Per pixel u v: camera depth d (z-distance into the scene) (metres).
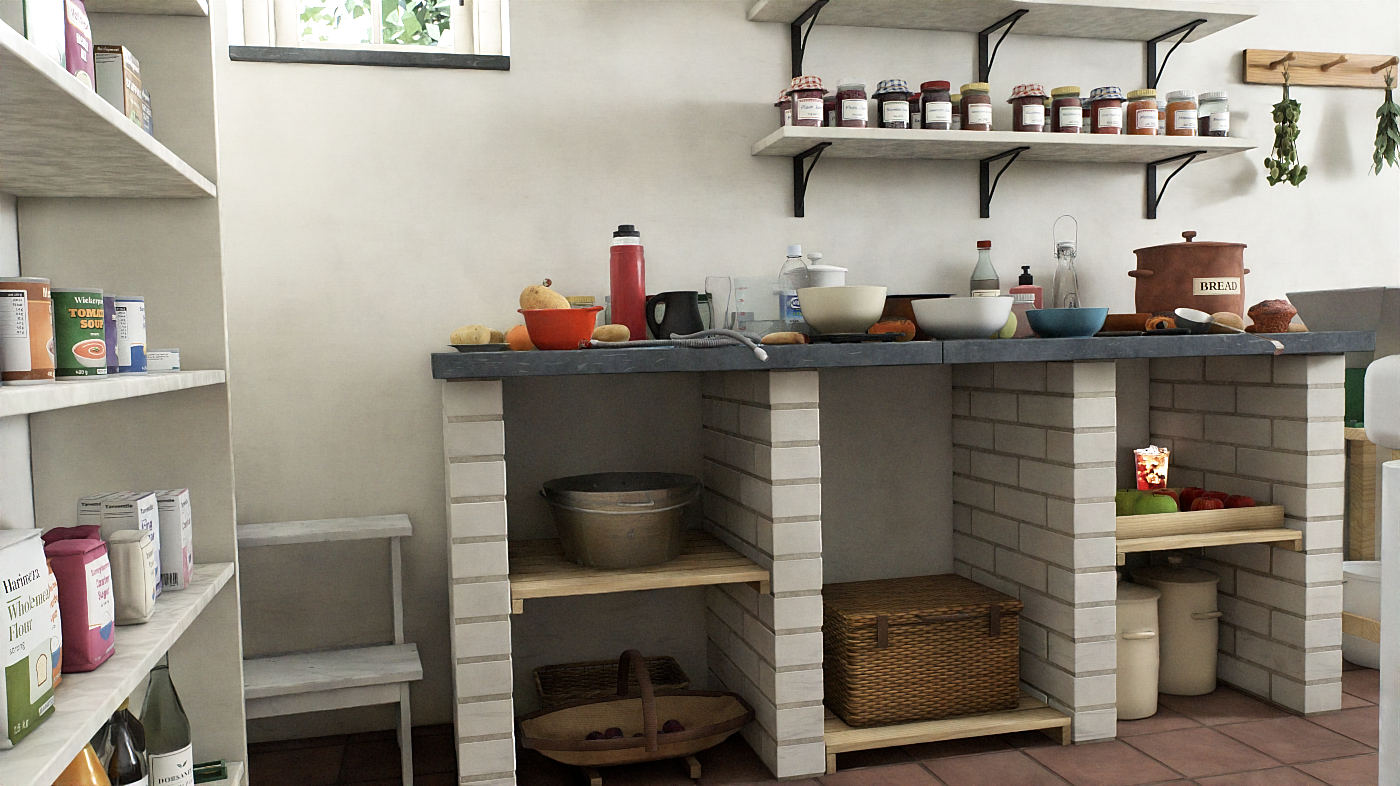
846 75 2.674
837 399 2.710
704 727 2.128
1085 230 2.850
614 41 2.537
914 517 2.775
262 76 2.361
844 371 2.711
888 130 2.441
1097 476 2.273
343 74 2.400
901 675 2.272
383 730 2.483
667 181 2.582
